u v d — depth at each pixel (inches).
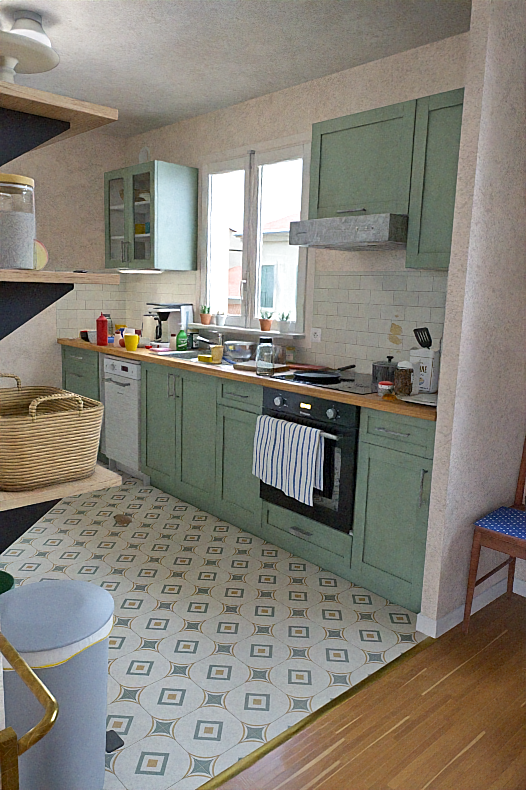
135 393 155.40
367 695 79.87
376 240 102.08
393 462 97.97
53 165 178.16
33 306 51.09
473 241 84.21
